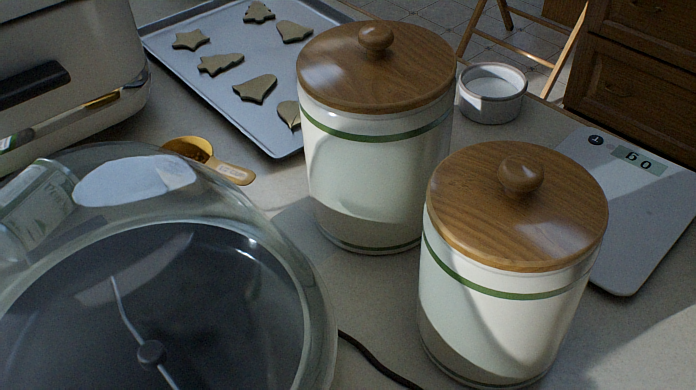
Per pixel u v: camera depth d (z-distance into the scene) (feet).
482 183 1.507
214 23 3.370
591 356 1.813
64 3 2.150
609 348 1.830
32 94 2.108
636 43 5.978
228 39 3.238
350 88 1.722
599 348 1.831
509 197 1.465
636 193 2.212
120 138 2.664
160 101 2.855
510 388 1.721
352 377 1.795
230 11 3.464
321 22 3.330
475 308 1.488
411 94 1.694
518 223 1.407
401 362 1.824
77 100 2.358
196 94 2.885
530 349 1.578
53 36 2.171
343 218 2.019
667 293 1.964
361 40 1.765
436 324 1.663
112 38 2.332
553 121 2.629
